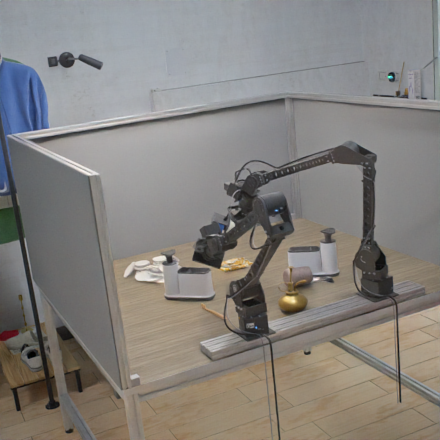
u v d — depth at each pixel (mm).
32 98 3593
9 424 3726
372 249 2637
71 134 3331
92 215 2105
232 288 2464
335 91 5101
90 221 2142
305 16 4949
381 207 3271
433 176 2916
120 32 4441
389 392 3631
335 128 3466
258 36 4832
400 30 4786
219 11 4681
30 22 4209
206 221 3724
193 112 3538
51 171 2495
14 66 3507
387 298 2642
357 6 5104
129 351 2516
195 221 3696
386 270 2666
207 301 2892
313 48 5025
